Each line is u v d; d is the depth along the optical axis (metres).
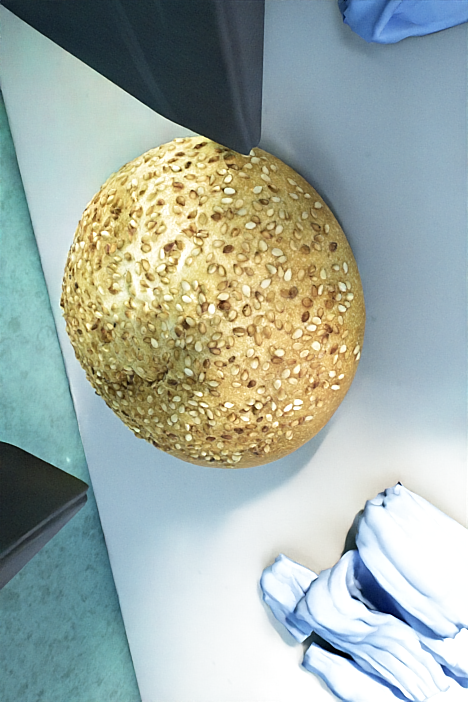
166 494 0.209
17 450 0.084
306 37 0.133
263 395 0.134
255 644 0.213
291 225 0.128
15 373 0.202
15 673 0.215
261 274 0.126
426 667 0.165
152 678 0.253
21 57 0.174
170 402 0.140
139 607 0.240
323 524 0.179
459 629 0.158
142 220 0.132
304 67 0.136
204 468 0.195
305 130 0.141
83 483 0.084
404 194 0.134
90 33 0.063
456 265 0.134
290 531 0.186
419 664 0.165
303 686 0.208
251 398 0.134
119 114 0.164
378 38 0.111
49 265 0.198
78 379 0.211
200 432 0.143
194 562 0.214
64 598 0.230
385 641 0.163
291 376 0.132
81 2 0.057
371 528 0.156
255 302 0.126
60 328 0.206
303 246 0.128
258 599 0.204
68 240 0.190
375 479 0.164
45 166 0.184
